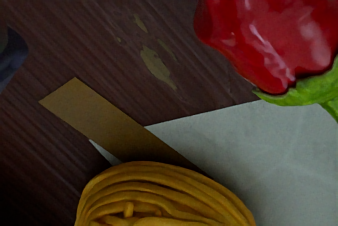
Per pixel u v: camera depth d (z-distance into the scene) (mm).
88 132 297
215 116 278
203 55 261
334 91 211
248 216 297
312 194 296
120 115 287
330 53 204
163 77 271
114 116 288
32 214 340
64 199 329
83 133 298
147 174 285
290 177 292
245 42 200
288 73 205
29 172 321
